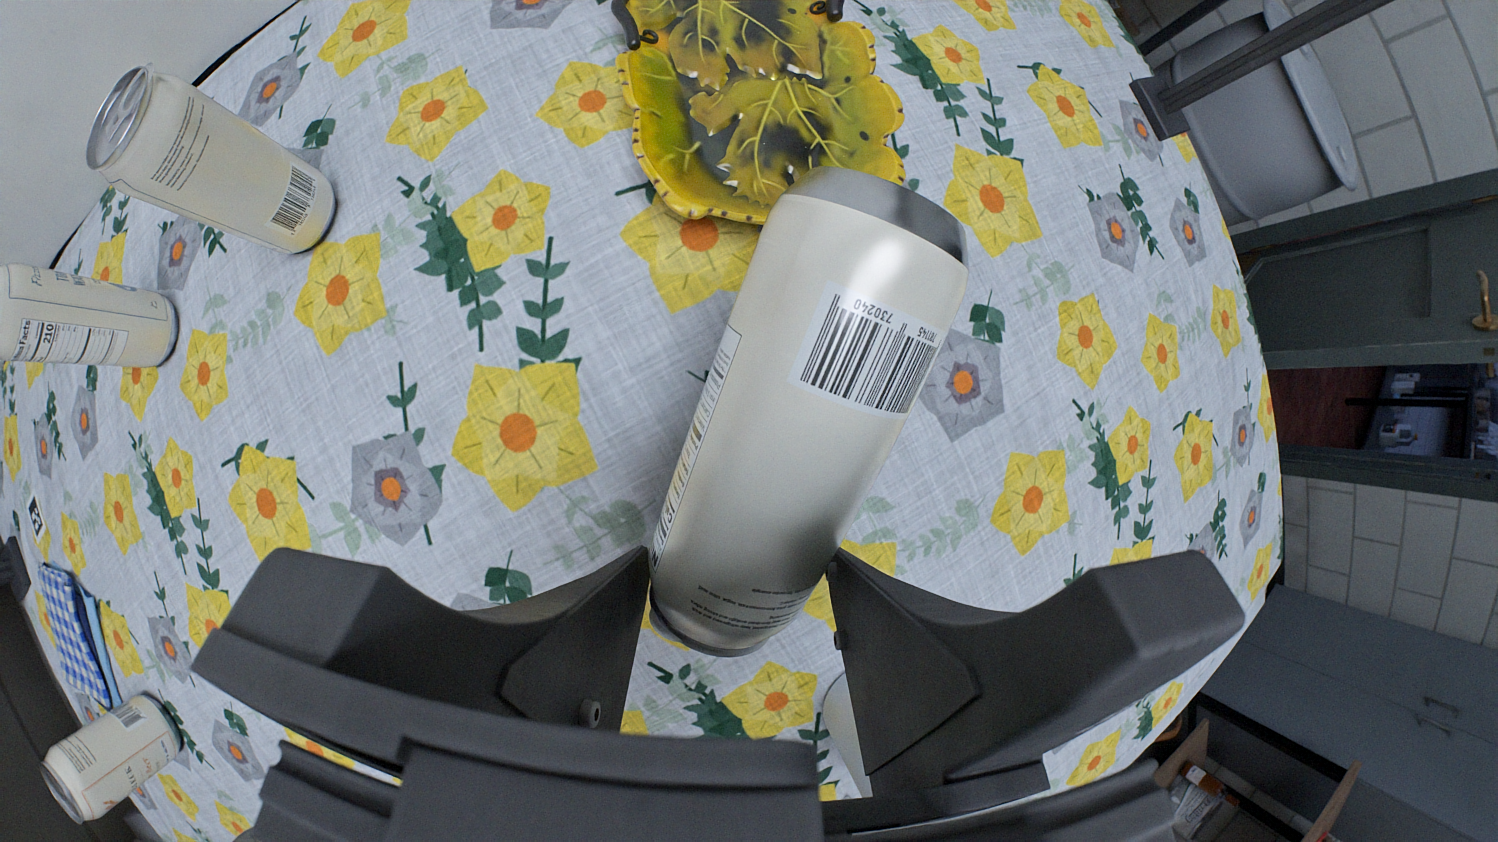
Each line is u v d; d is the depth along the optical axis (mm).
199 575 178
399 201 196
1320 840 419
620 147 212
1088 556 265
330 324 193
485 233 204
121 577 161
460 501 208
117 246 151
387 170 193
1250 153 536
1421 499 586
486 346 207
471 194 202
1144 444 269
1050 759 274
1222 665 1245
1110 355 261
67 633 131
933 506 244
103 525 157
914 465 241
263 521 188
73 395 146
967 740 54
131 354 136
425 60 191
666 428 222
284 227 155
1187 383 277
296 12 168
